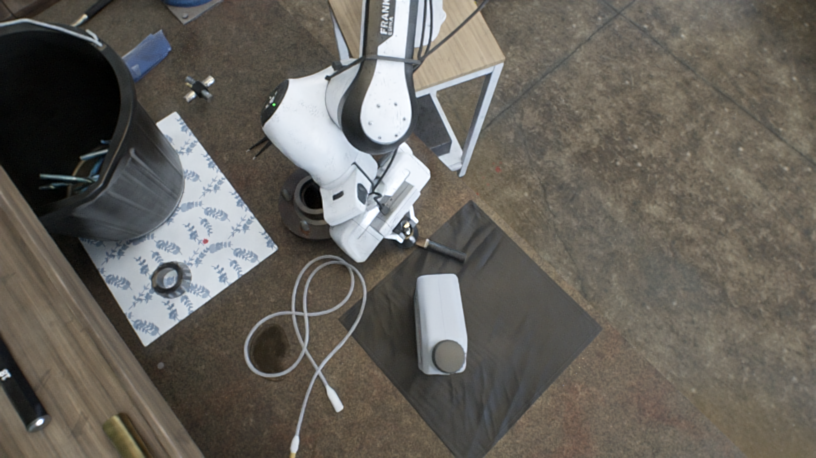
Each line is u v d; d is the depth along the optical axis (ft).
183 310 2.523
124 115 1.915
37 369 1.323
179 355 2.458
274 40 3.101
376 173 2.246
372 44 1.507
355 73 1.591
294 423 2.355
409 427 2.351
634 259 5.655
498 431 2.345
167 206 2.551
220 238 2.653
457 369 1.617
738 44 6.669
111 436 1.213
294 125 1.755
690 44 6.666
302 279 2.590
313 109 1.794
